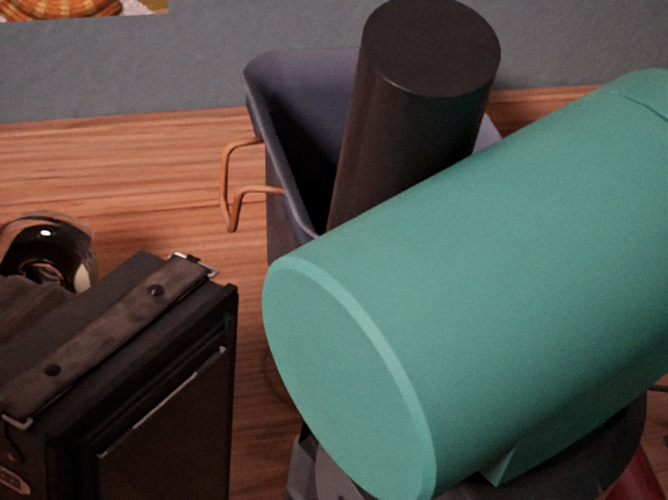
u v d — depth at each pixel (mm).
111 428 530
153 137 895
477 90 327
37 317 605
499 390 294
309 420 336
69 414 515
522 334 296
